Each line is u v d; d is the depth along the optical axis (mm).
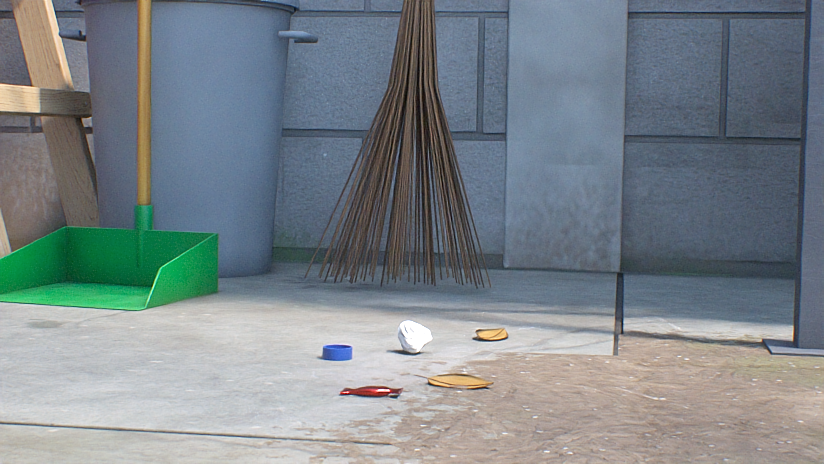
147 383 1196
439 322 1619
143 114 1902
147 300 1698
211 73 2013
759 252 2228
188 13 1992
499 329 1527
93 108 2100
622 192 2257
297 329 1541
